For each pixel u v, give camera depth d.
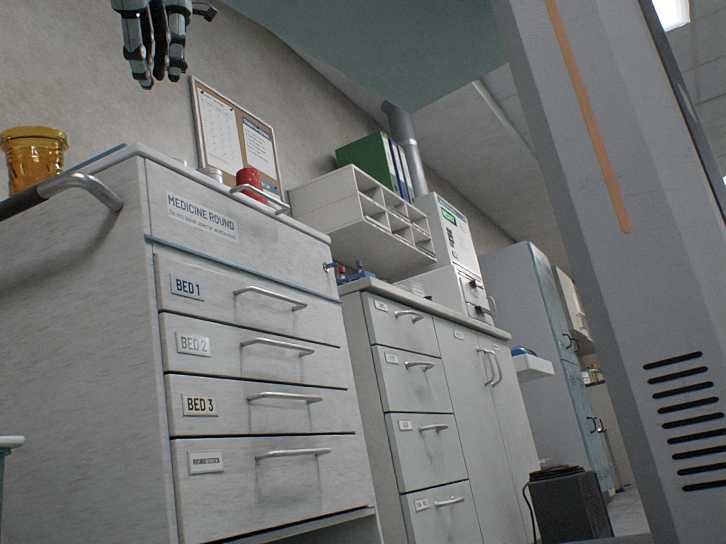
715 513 0.477
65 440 1.050
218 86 2.559
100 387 1.042
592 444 4.508
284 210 1.463
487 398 2.487
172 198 1.164
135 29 1.110
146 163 1.131
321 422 1.370
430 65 1.047
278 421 1.233
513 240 6.736
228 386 1.133
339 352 1.539
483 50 1.035
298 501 1.212
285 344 1.265
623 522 3.377
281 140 2.885
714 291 0.507
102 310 1.075
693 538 0.483
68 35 1.909
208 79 2.510
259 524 1.094
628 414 0.531
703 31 4.107
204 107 2.397
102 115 1.930
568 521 2.111
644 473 0.520
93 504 0.998
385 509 1.670
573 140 0.583
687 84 4.701
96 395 1.042
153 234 1.090
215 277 1.196
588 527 2.080
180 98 2.308
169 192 1.162
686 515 0.487
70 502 1.018
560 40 0.605
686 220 0.526
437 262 3.348
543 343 4.614
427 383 2.008
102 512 0.987
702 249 0.518
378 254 2.996
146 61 1.156
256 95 2.811
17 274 1.184
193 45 2.492
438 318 2.281
